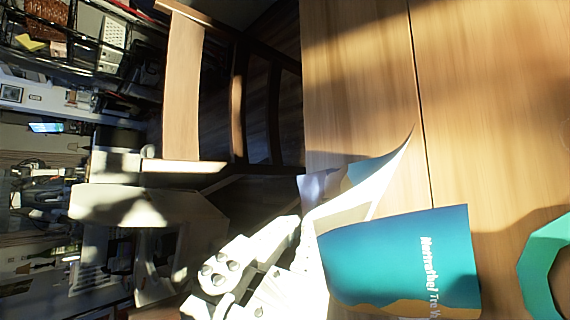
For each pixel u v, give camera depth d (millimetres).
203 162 449
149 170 388
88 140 6614
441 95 216
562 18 165
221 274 102
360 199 184
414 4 242
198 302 97
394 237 156
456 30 212
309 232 149
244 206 1671
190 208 794
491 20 194
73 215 530
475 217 190
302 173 640
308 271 115
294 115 1366
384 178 187
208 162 455
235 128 528
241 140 534
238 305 95
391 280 166
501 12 190
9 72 2717
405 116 239
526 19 179
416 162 227
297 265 119
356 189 172
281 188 1393
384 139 253
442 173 210
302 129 1307
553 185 161
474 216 191
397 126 244
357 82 284
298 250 131
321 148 317
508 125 181
